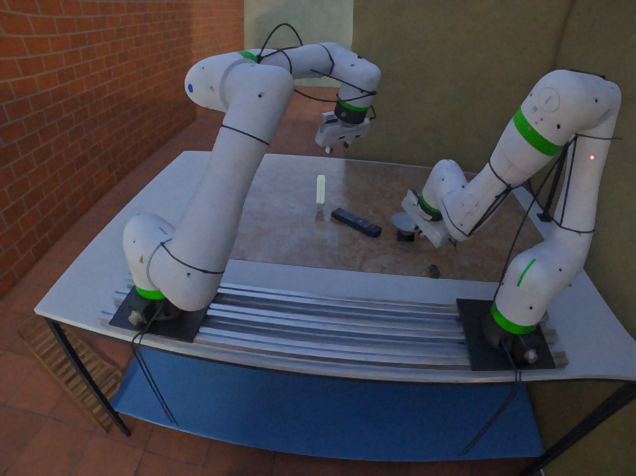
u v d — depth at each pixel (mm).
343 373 820
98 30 2744
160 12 3774
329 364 825
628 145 1005
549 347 843
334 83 7749
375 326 891
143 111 3947
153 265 709
